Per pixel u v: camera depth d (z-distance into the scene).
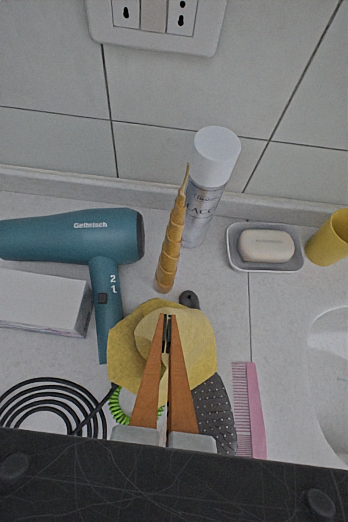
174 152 0.390
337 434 0.474
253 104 0.316
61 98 0.329
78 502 0.060
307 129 0.339
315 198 0.453
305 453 0.363
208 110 0.328
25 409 0.355
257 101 0.313
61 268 0.437
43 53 0.285
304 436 0.371
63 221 0.384
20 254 0.394
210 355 0.382
